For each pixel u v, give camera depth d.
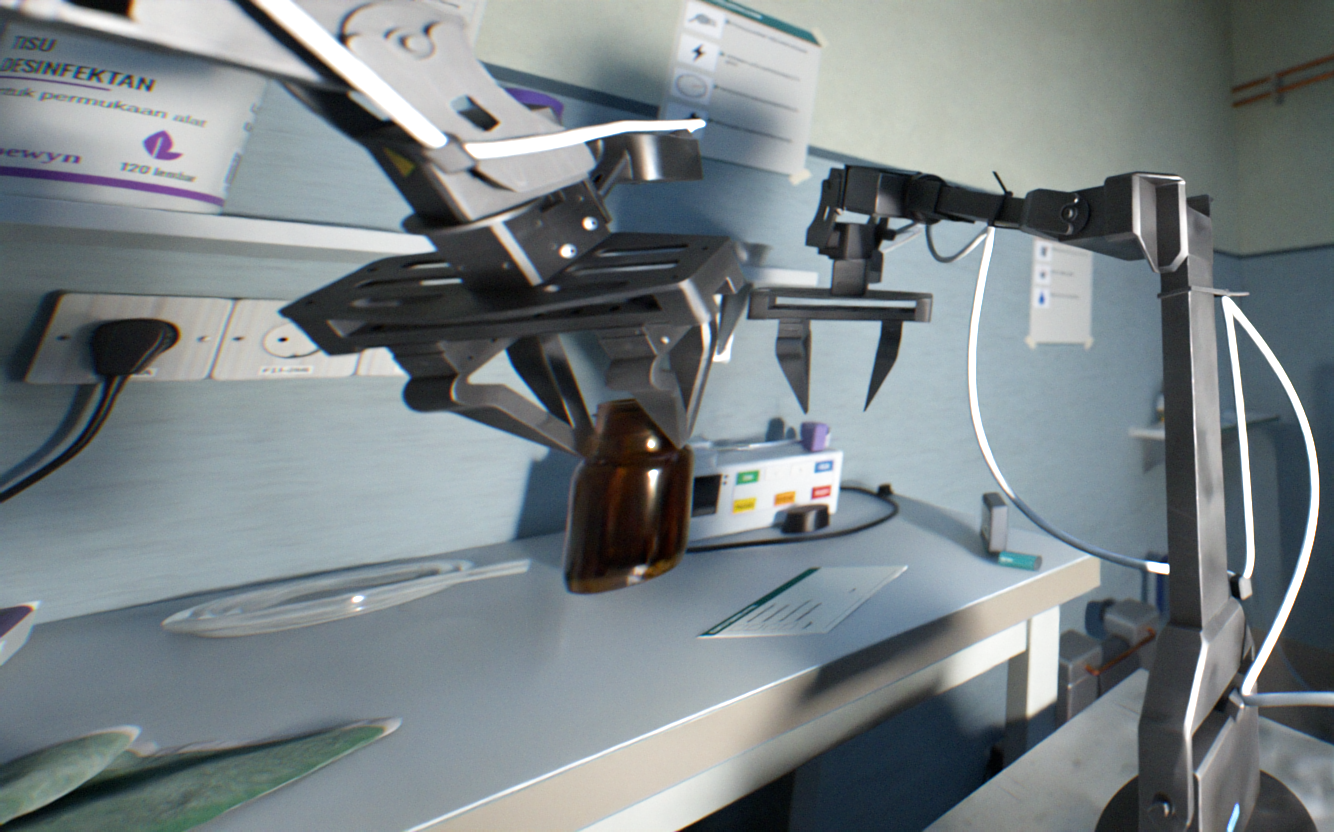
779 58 1.029
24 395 0.503
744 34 0.989
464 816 0.282
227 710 0.366
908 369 1.142
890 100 1.189
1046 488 1.373
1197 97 2.196
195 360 0.546
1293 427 2.029
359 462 0.631
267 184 0.610
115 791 0.294
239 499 0.574
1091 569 0.626
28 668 0.419
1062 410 1.446
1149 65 1.966
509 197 0.231
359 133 0.215
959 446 1.207
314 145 0.636
